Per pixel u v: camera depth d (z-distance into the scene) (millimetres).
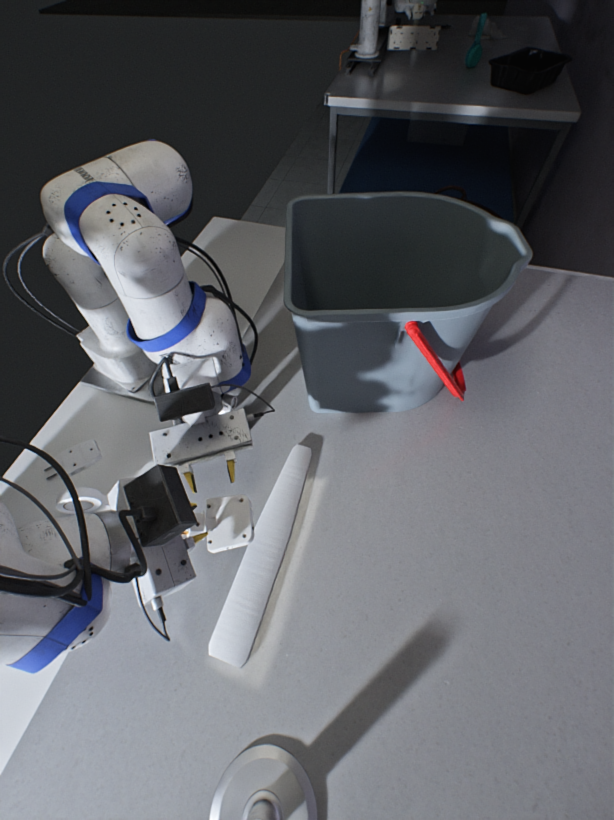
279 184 2765
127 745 439
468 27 2304
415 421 675
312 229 667
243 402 712
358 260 717
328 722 444
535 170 2228
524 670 466
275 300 874
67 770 428
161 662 483
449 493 597
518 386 711
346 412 686
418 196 618
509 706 447
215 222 1077
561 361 742
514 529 563
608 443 638
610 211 1295
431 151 2483
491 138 2563
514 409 682
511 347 767
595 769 414
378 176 2314
